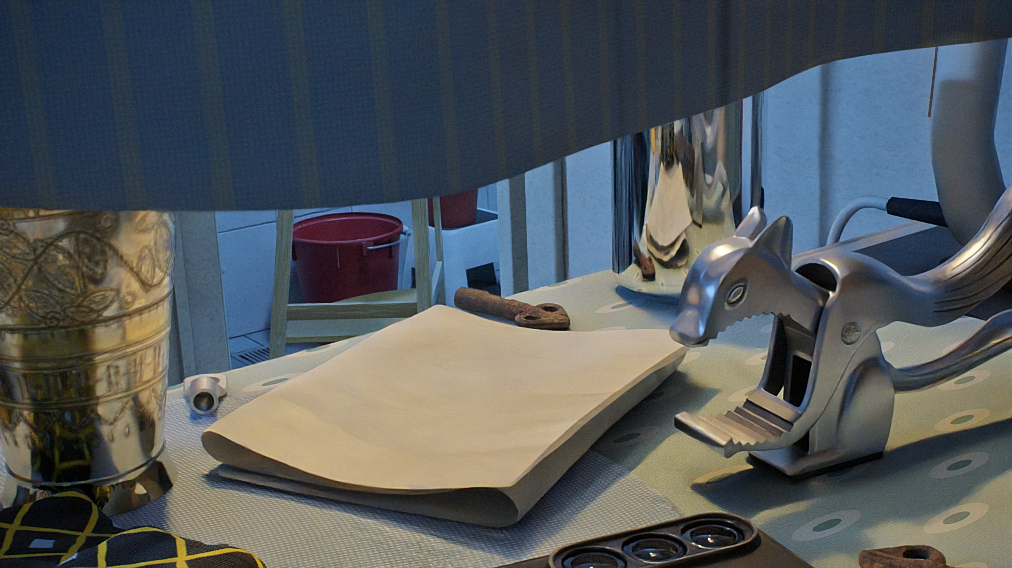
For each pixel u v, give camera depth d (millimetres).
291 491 448
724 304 416
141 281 419
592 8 232
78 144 187
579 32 230
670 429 484
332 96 192
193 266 1907
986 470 444
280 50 189
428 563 400
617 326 587
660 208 592
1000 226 466
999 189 654
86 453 428
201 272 1916
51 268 401
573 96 230
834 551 399
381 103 195
